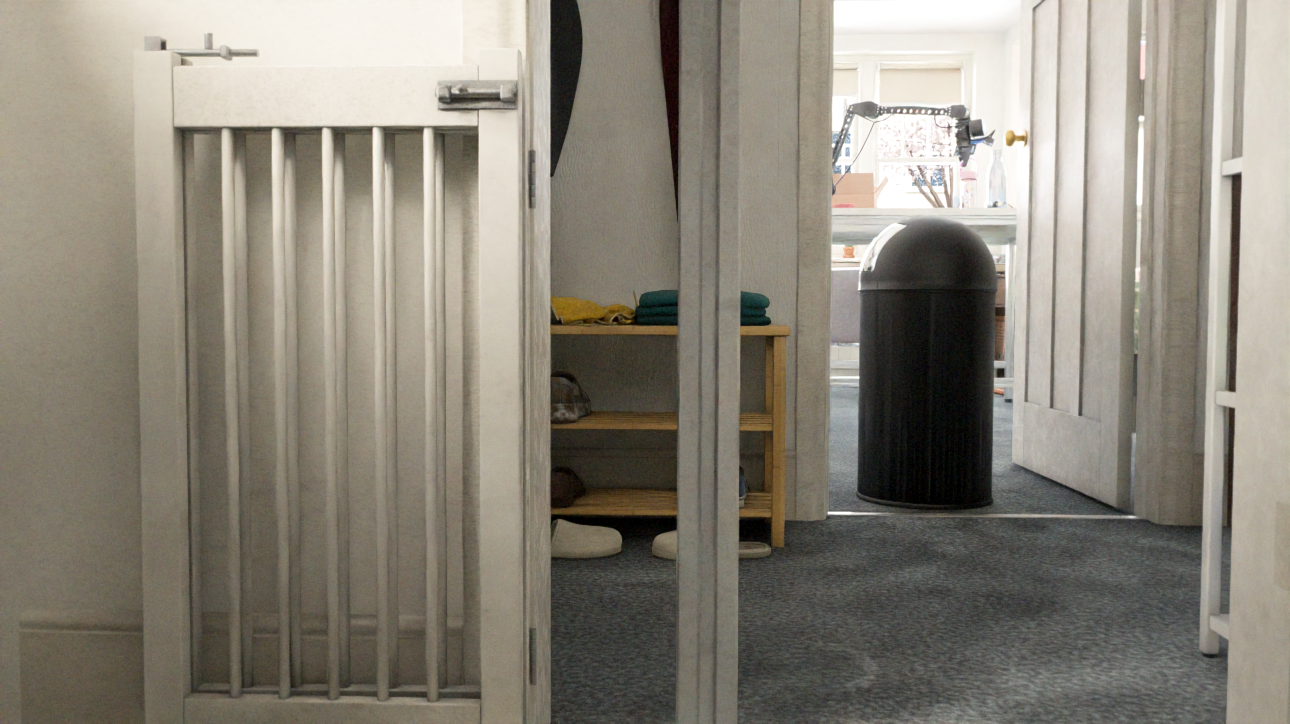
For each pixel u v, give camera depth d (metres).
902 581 1.897
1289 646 1.084
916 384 2.567
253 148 1.110
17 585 1.144
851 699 1.325
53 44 1.115
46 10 1.114
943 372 2.554
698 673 0.575
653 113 2.428
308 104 1.023
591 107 2.434
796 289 2.430
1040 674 1.418
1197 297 2.376
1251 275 1.160
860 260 7.349
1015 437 3.262
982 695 1.340
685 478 0.570
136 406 1.128
